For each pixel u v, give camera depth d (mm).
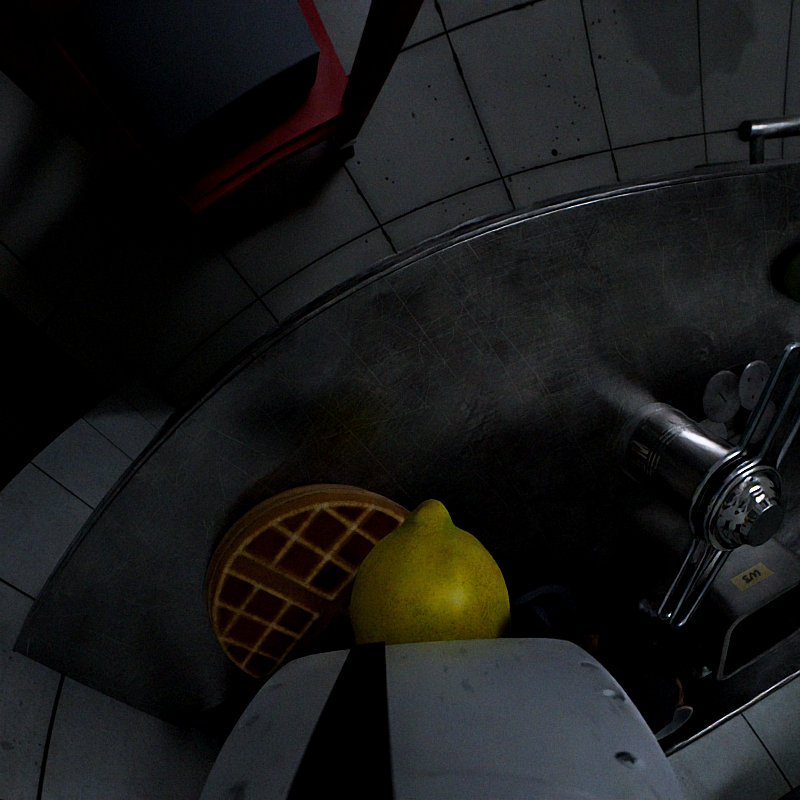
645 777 66
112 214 215
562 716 79
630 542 381
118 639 251
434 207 425
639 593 457
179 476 186
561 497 311
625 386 234
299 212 361
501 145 314
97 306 337
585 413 248
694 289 165
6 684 198
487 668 99
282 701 92
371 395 196
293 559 238
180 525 212
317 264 477
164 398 582
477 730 73
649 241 133
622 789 62
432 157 322
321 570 253
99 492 351
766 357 217
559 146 321
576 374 219
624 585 436
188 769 359
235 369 150
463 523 304
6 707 194
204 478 195
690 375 231
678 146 304
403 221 441
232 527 223
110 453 384
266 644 284
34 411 328
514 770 63
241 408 171
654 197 105
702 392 247
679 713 581
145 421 492
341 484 238
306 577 252
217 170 189
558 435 260
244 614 253
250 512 220
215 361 574
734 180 88
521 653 112
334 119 179
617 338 198
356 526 235
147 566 221
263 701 94
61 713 243
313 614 280
